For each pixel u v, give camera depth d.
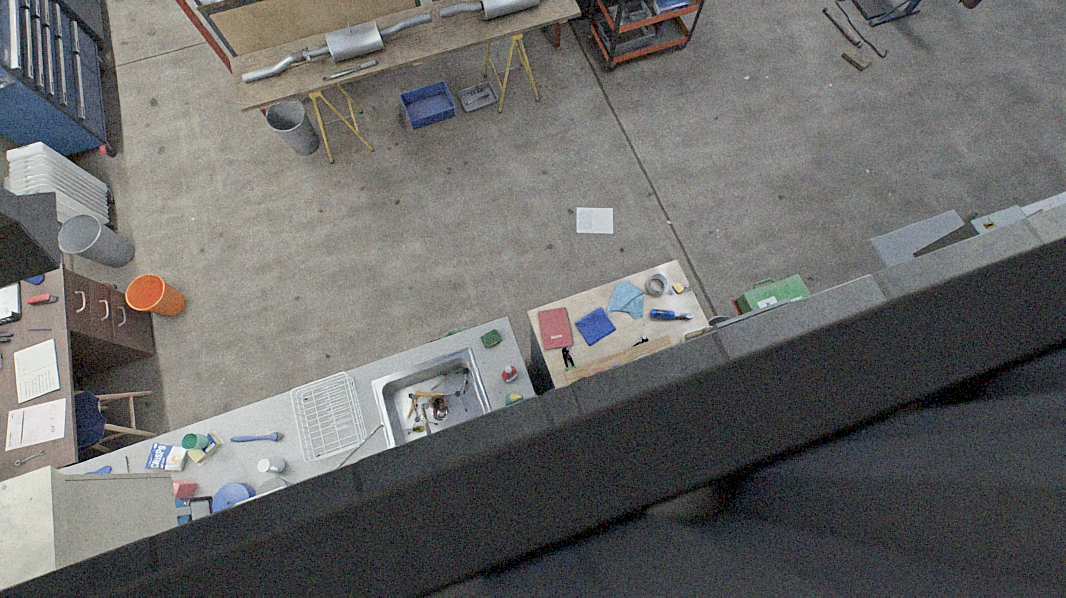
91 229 3.580
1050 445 0.178
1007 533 0.153
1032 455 0.175
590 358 2.538
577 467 0.343
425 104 4.147
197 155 4.013
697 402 0.356
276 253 3.734
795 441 0.347
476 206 3.845
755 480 0.335
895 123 4.053
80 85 3.731
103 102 4.186
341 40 3.191
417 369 2.525
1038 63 4.233
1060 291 0.380
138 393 3.298
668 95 4.160
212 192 3.904
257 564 0.325
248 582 0.322
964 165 3.924
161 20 4.465
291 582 0.322
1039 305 0.377
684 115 4.095
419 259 3.709
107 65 4.310
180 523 1.956
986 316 0.374
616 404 0.358
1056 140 3.990
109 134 4.084
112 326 3.169
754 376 0.361
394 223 3.805
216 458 2.399
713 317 3.304
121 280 3.676
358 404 2.451
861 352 0.366
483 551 0.327
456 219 3.811
